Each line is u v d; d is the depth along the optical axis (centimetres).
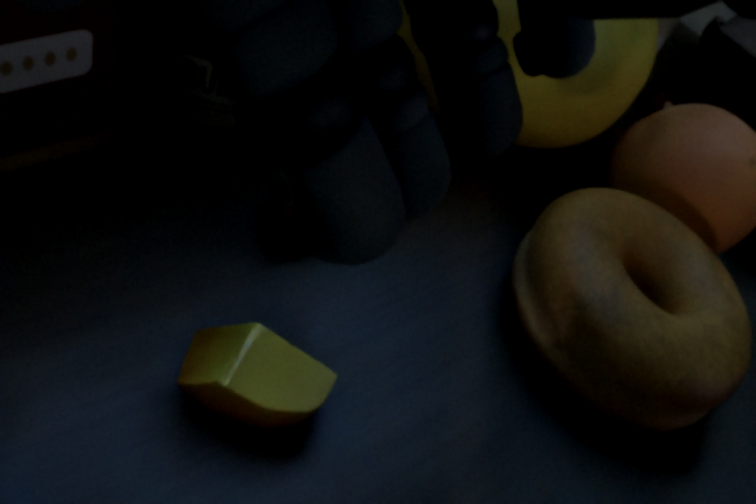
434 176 8.1
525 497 15.7
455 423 16.7
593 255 17.3
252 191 20.2
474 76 8.4
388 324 18.3
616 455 17.7
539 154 28.3
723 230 21.2
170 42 19.0
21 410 12.7
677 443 18.8
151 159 19.6
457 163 25.3
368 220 6.7
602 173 29.3
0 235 15.6
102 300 15.5
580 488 16.5
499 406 17.6
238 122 6.2
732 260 28.5
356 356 17.1
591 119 22.8
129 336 15.1
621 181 23.8
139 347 15.0
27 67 14.9
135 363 14.7
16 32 13.9
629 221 19.6
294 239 19.4
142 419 13.8
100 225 17.1
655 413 16.5
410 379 17.2
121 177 18.6
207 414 14.5
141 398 14.1
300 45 5.4
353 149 6.3
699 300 18.6
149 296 16.1
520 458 16.6
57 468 12.2
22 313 14.3
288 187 6.8
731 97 36.2
